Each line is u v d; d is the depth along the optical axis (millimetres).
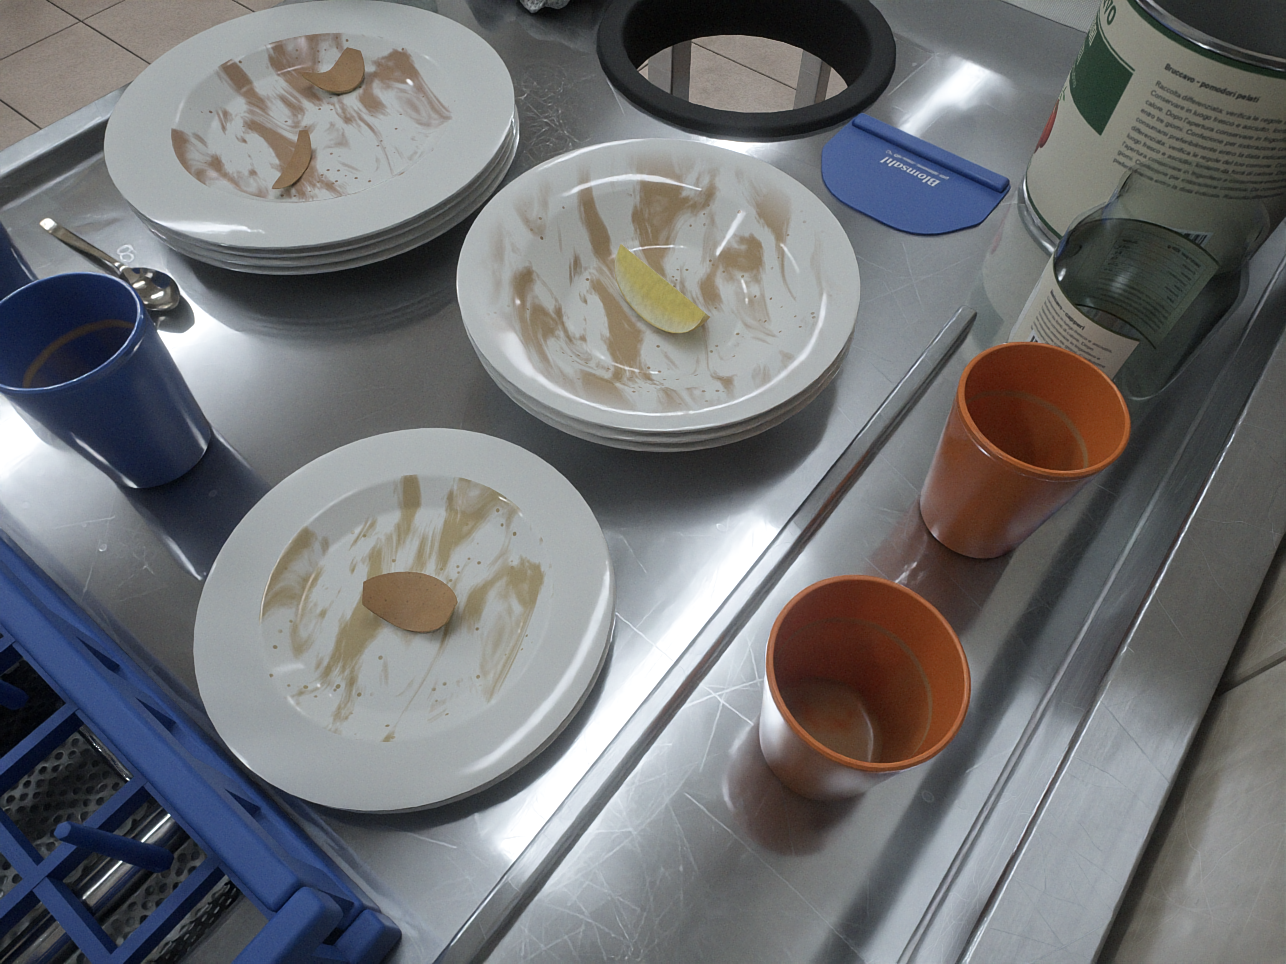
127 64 2106
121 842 305
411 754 355
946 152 595
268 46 597
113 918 562
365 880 351
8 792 603
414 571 411
